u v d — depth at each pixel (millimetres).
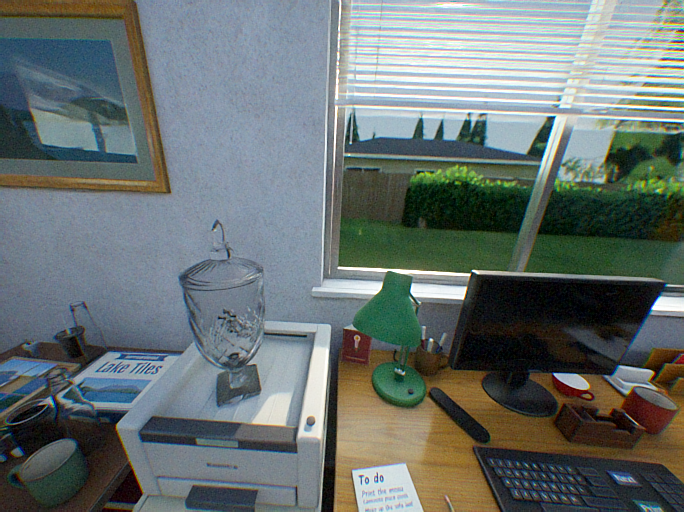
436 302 808
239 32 600
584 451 582
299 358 640
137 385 699
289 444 410
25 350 879
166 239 803
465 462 549
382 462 542
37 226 805
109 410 622
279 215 760
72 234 810
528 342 650
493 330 636
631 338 644
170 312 906
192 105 661
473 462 549
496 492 484
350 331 794
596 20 638
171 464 445
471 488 501
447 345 910
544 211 810
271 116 664
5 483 504
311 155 695
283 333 706
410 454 560
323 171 709
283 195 738
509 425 640
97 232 804
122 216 781
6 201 778
